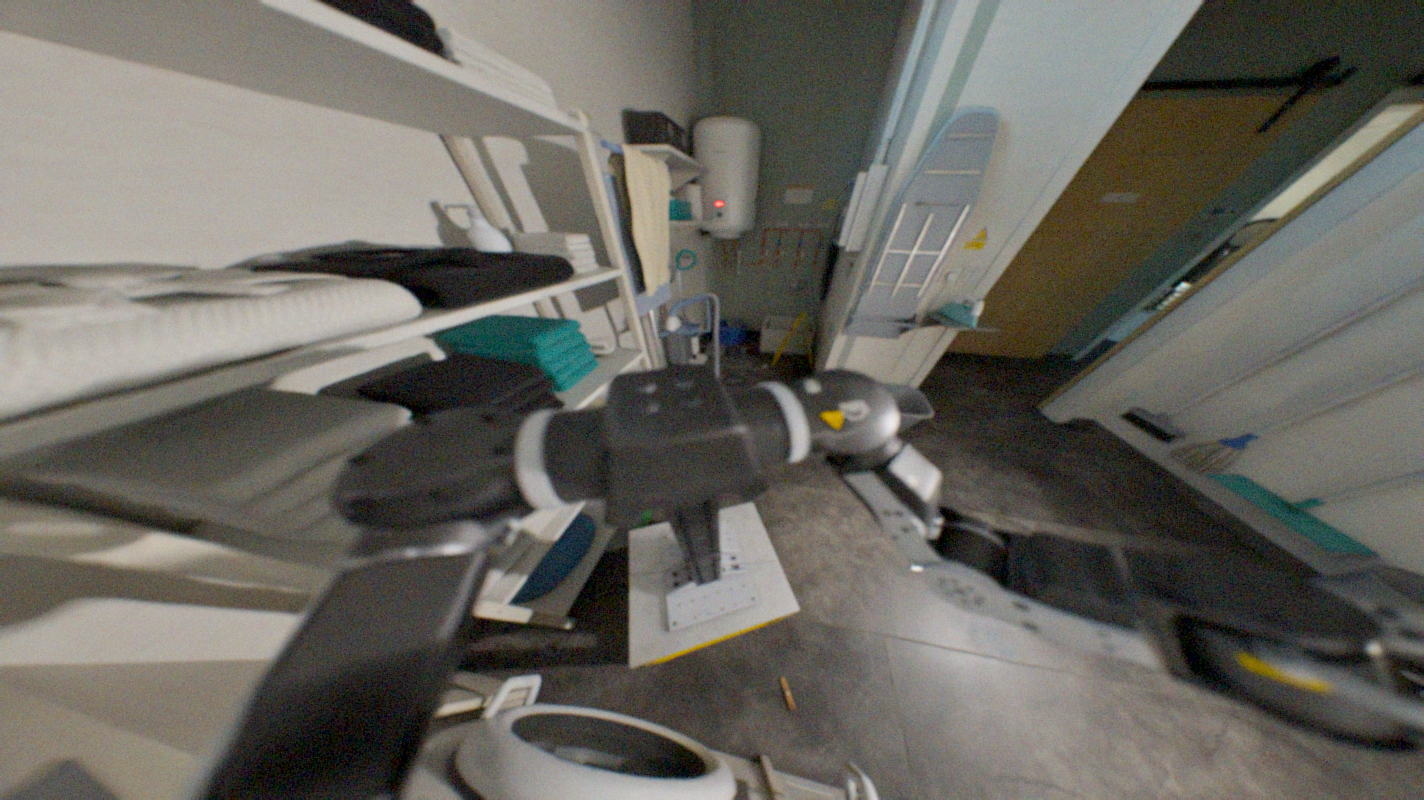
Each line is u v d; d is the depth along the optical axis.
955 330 1.544
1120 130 1.663
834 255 2.469
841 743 0.710
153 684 0.363
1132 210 1.905
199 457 0.323
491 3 0.695
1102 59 0.860
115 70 0.341
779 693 0.783
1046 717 0.755
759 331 3.163
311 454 0.349
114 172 0.350
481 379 0.557
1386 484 0.931
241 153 0.425
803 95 1.809
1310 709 0.140
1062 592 0.191
